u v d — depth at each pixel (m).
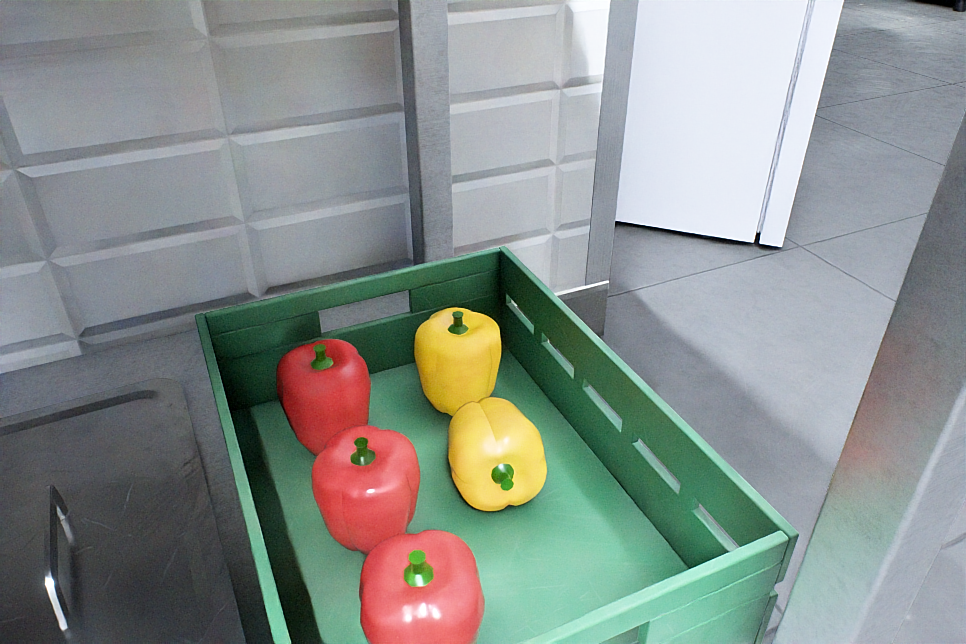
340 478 0.514
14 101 0.683
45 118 0.700
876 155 1.796
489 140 0.911
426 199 0.838
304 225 0.866
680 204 1.405
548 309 0.670
